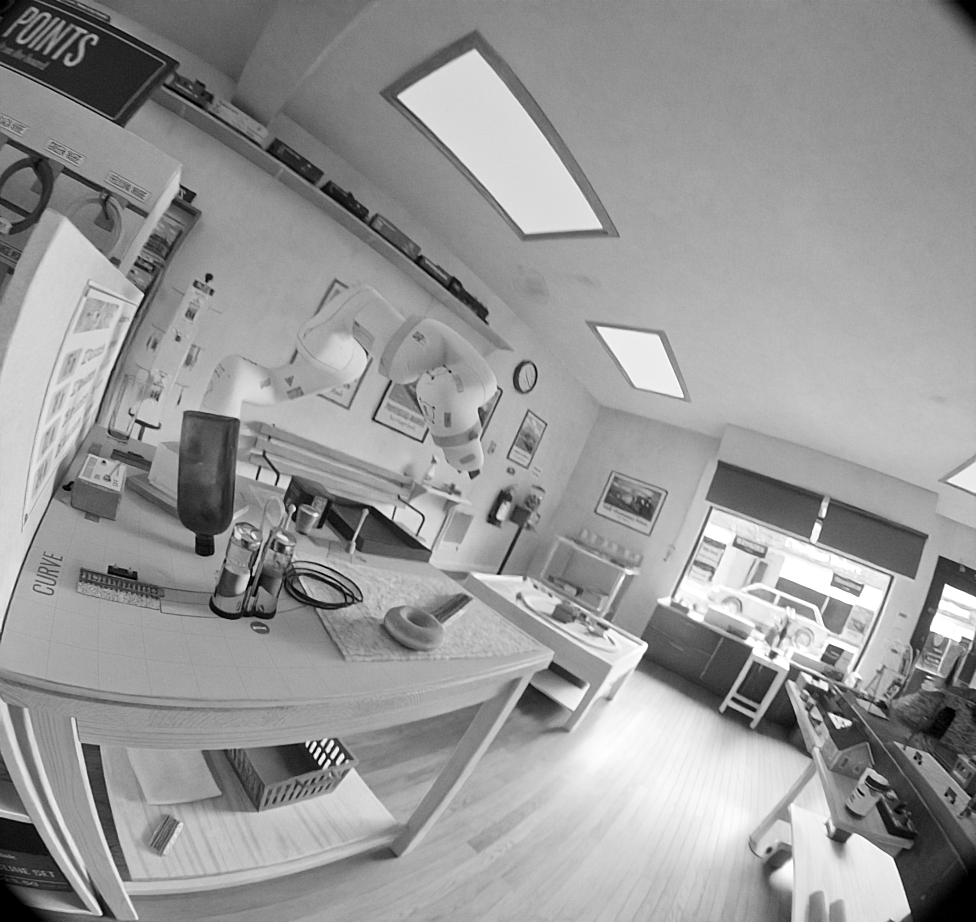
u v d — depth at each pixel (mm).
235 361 602
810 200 981
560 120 1281
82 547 299
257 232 1899
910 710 671
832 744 524
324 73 1293
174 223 1469
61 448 327
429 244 2781
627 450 4913
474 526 4136
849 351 1585
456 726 1489
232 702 266
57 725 138
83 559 285
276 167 1702
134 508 462
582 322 3197
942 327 915
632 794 1260
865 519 2447
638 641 2363
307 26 854
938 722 536
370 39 1044
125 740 202
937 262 711
